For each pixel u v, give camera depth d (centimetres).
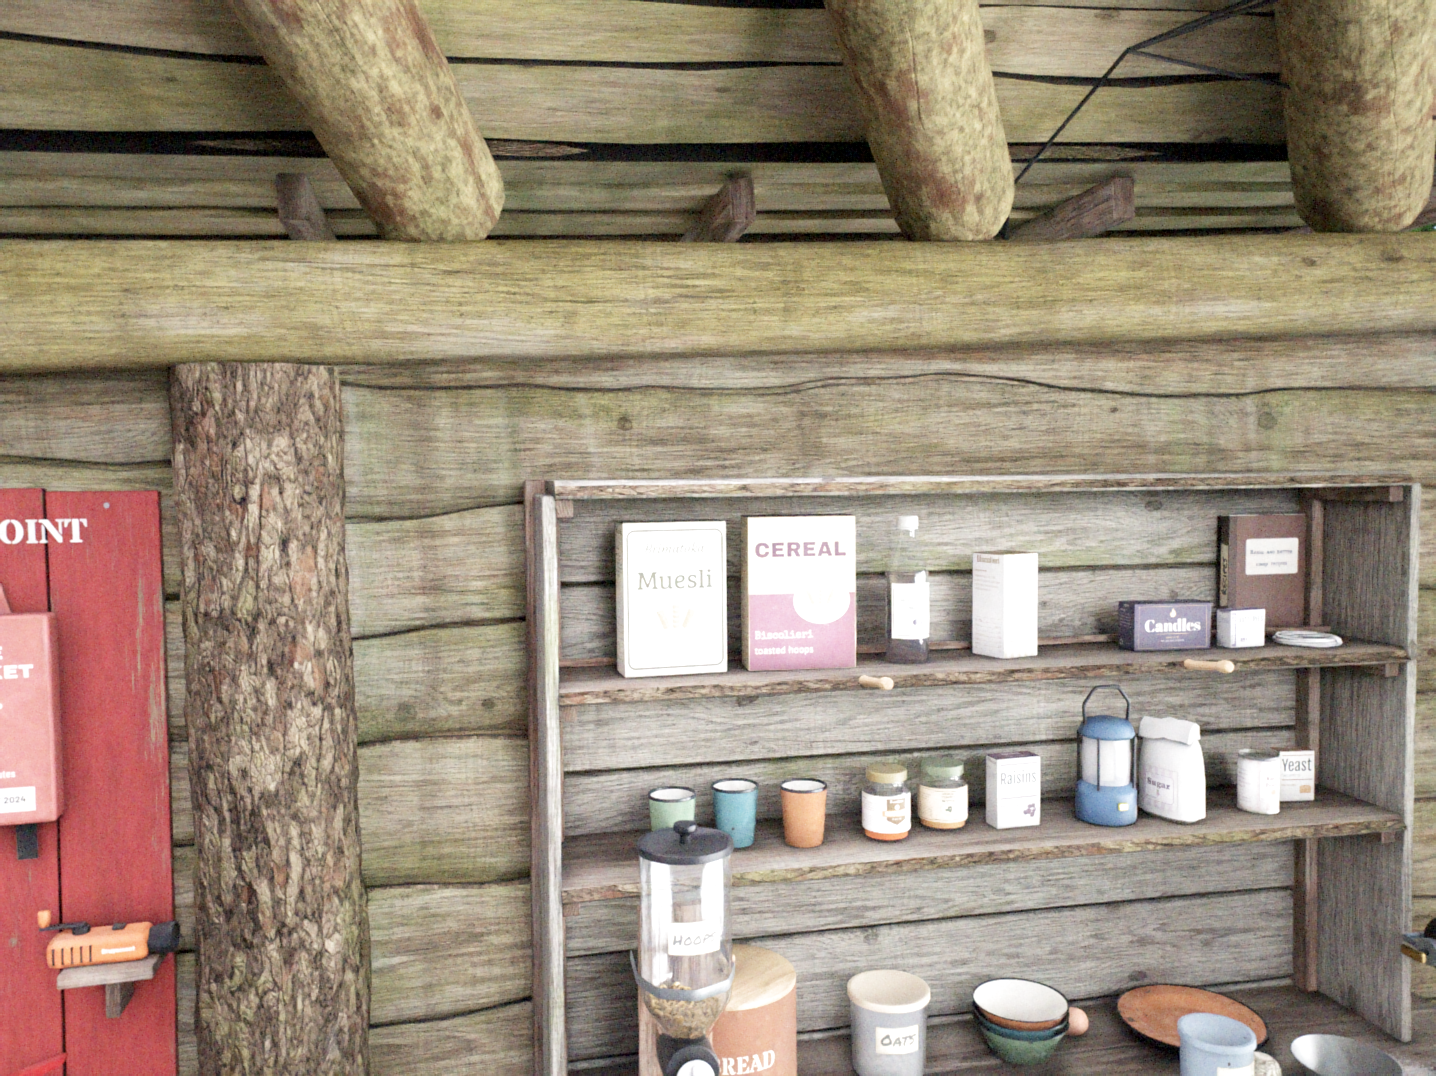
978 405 192.1
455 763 176.4
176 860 168.5
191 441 147.5
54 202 188.0
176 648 166.4
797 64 162.9
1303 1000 202.2
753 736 183.5
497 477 174.9
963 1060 181.7
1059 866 197.1
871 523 185.7
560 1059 157.3
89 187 176.2
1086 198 210.4
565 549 174.9
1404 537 184.0
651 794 169.4
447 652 175.1
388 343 152.9
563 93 161.7
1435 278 186.9
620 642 163.9
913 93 143.9
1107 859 199.1
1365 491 188.2
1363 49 149.4
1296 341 204.5
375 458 170.6
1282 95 173.0
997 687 192.5
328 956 154.6
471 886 178.5
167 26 142.4
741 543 169.8
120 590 162.3
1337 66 153.6
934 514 188.1
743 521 167.7
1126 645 182.6
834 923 188.5
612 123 168.8
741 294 160.8
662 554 161.7
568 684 157.3
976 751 192.3
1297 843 206.2
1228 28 169.0
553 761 154.6
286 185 172.2
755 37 156.7
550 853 155.3
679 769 181.2
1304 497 201.4
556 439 176.6
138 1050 166.6
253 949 150.7
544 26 149.9
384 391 171.3
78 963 157.4
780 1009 165.6
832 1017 189.4
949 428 190.9
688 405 181.2
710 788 182.4
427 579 173.4
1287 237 184.0
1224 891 207.8
